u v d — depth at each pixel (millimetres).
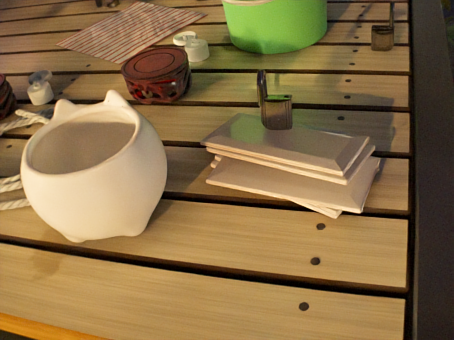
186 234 435
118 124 475
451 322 329
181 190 483
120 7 954
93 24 895
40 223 473
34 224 473
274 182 442
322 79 614
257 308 364
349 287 371
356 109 559
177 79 596
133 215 406
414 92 568
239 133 484
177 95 606
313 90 596
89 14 962
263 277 390
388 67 616
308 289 371
